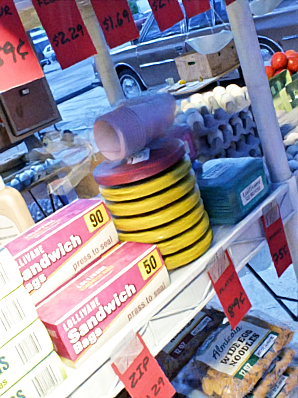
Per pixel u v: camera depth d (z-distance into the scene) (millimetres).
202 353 983
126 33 602
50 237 654
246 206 815
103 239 714
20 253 627
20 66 507
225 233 799
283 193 859
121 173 690
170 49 7215
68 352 588
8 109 5750
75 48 553
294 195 886
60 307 610
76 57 554
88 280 652
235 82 7408
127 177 685
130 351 620
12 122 5787
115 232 729
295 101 1818
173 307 680
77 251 683
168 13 652
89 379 584
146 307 652
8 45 498
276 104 1953
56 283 662
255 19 6142
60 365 574
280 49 6139
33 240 656
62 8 541
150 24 7380
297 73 2128
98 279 645
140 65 7742
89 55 566
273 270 2472
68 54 547
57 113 6116
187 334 1058
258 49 809
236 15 787
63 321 581
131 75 8043
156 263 681
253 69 814
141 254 671
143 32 7521
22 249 638
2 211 828
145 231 727
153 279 677
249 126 1332
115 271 650
